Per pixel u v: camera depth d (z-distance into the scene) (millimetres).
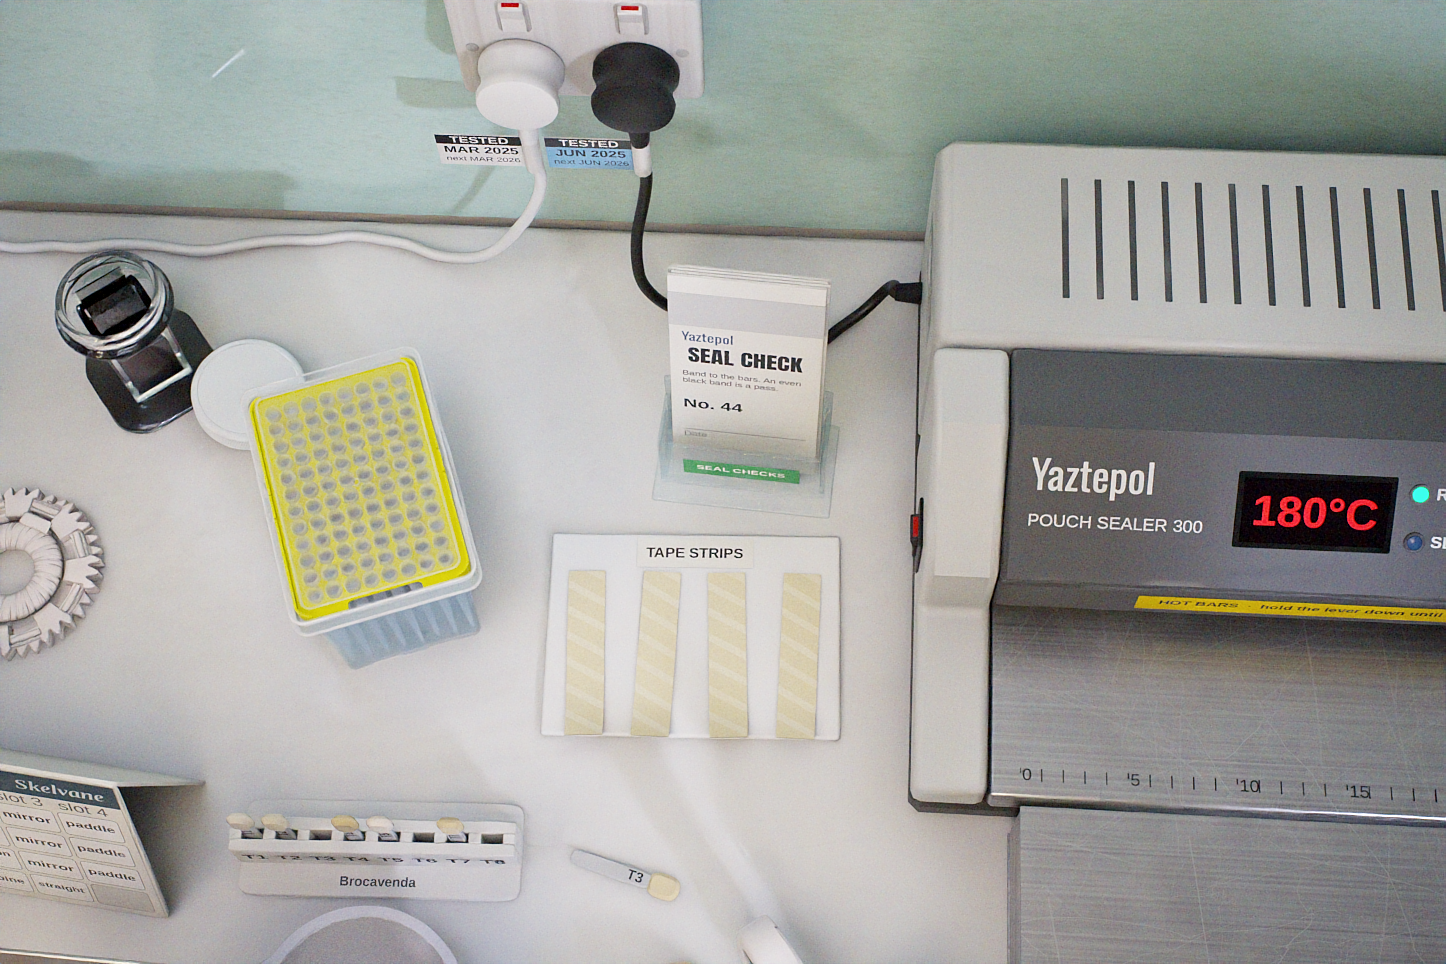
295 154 1065
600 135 1029
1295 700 930
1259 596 901
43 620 1016
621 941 946
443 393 1069
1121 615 951
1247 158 932
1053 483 887
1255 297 902
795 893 952
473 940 949
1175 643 944
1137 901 895
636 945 945
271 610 1023
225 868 969
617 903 953
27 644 1016
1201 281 906
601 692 992
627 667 997
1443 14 895
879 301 1064
